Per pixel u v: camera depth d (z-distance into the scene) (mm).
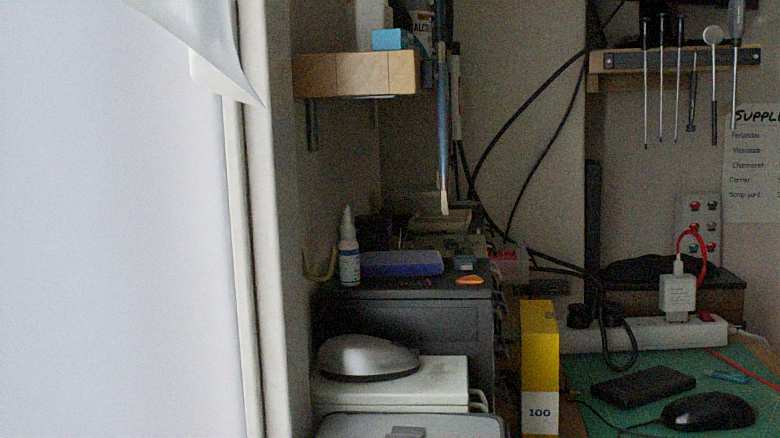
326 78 575
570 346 1138
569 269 1206
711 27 1078
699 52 1092
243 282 466
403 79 569
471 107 1179
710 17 1323
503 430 527
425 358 644
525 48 1155
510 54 1159
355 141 947
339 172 833
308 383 548
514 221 1202
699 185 1376
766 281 1390
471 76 1171
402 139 1199
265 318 480
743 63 1080
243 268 464
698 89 1347
